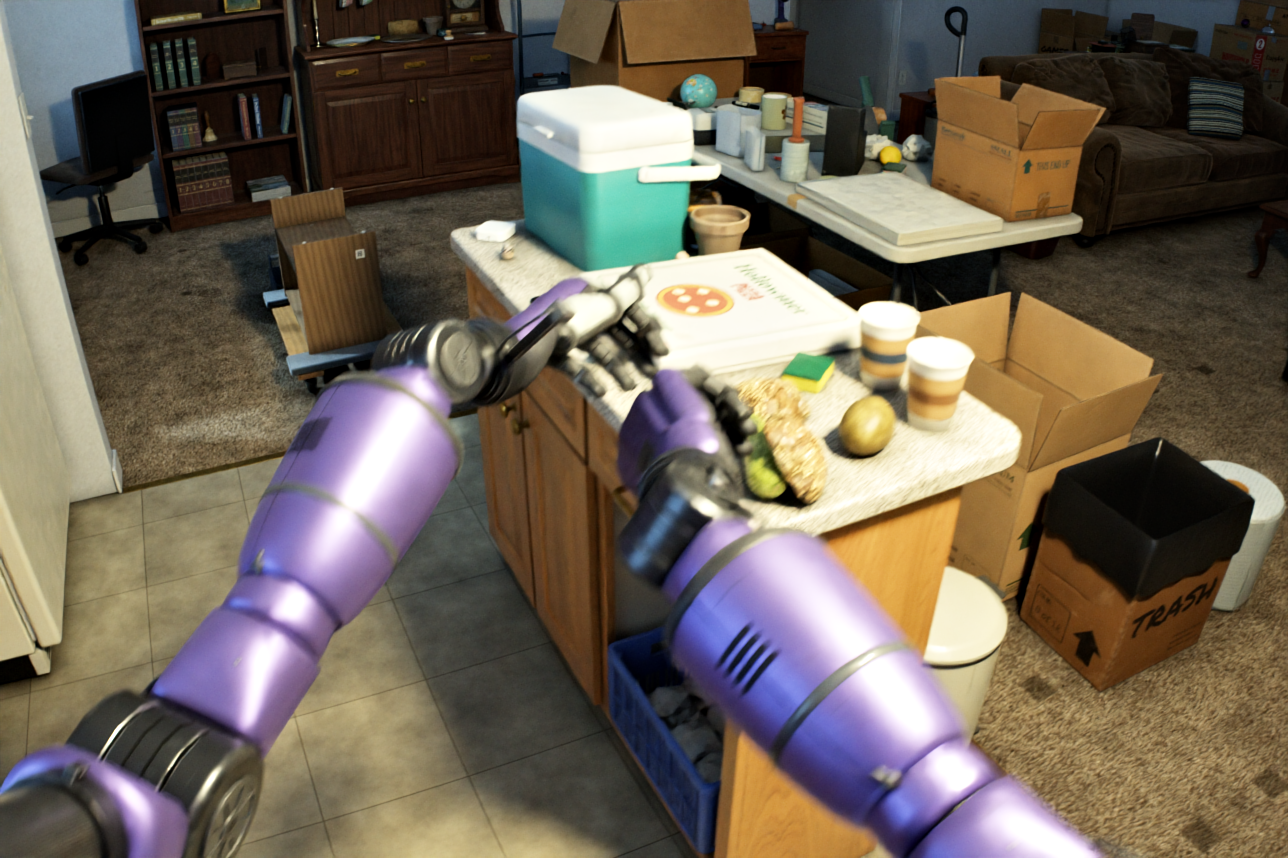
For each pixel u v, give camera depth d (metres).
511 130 5.320
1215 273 4.476
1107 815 1.776
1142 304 4.092
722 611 0.656
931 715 0.590
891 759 0.572
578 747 1.963
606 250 1.811
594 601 1.776
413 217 4.949
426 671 2.145
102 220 4.560
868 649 0.615
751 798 1.438
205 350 3.577
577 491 1.692
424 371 0.868
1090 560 2.050
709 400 1.072
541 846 1.740
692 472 0.777
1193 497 2.146
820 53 7.594
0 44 2.068
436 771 1.892
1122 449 2.178
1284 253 4.801
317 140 4.865
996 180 2.701
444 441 0.834
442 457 0.831
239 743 0.603
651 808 1.826
